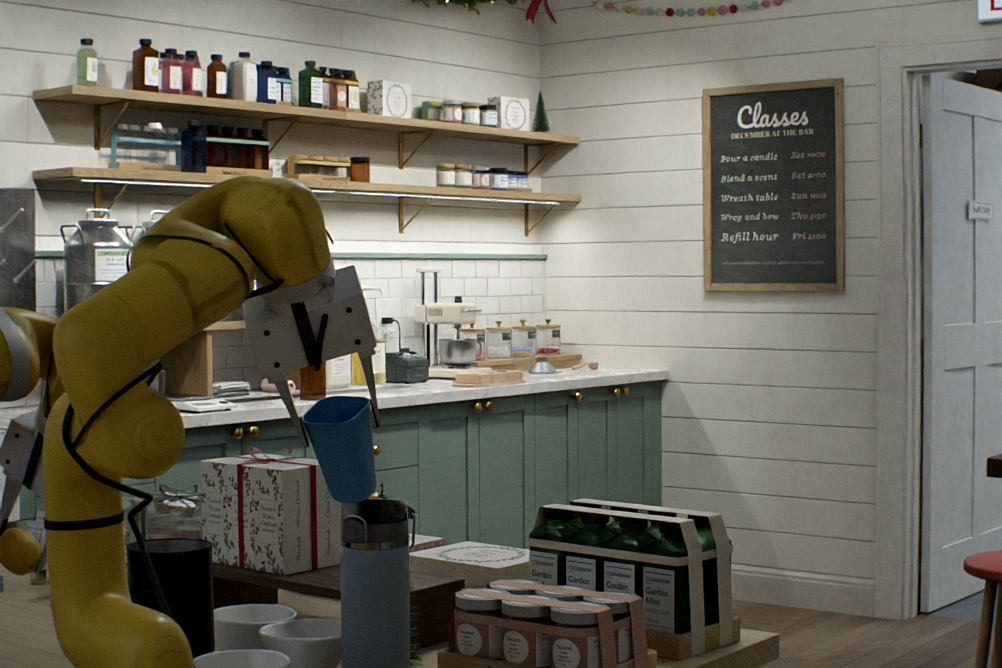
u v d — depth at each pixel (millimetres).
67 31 4824
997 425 6320
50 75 4778
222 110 5156
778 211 6036
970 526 6132
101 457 1355
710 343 6259
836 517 5926
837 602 5918
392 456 5138
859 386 5853
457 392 5338
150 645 1352
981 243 6146
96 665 1384
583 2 6598
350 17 5831
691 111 6282
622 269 6514
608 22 6521
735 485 6203
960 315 6015
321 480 2267
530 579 2228
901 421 5733
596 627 1898
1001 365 6341
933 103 5793
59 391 1745
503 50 6555
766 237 6073
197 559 1757
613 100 6518
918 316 5768
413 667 1941
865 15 5788
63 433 1386
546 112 6737
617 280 6532
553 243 6737
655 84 6385
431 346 6183
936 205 5816
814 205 5938
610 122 6530
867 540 5847
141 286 1353
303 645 1824
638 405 6289
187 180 4955
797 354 6015
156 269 1369
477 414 5480
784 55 6010
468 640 1985
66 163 4835
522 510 5702
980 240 6138
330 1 5746
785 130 6006
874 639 5458
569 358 6572
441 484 5346
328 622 1927
